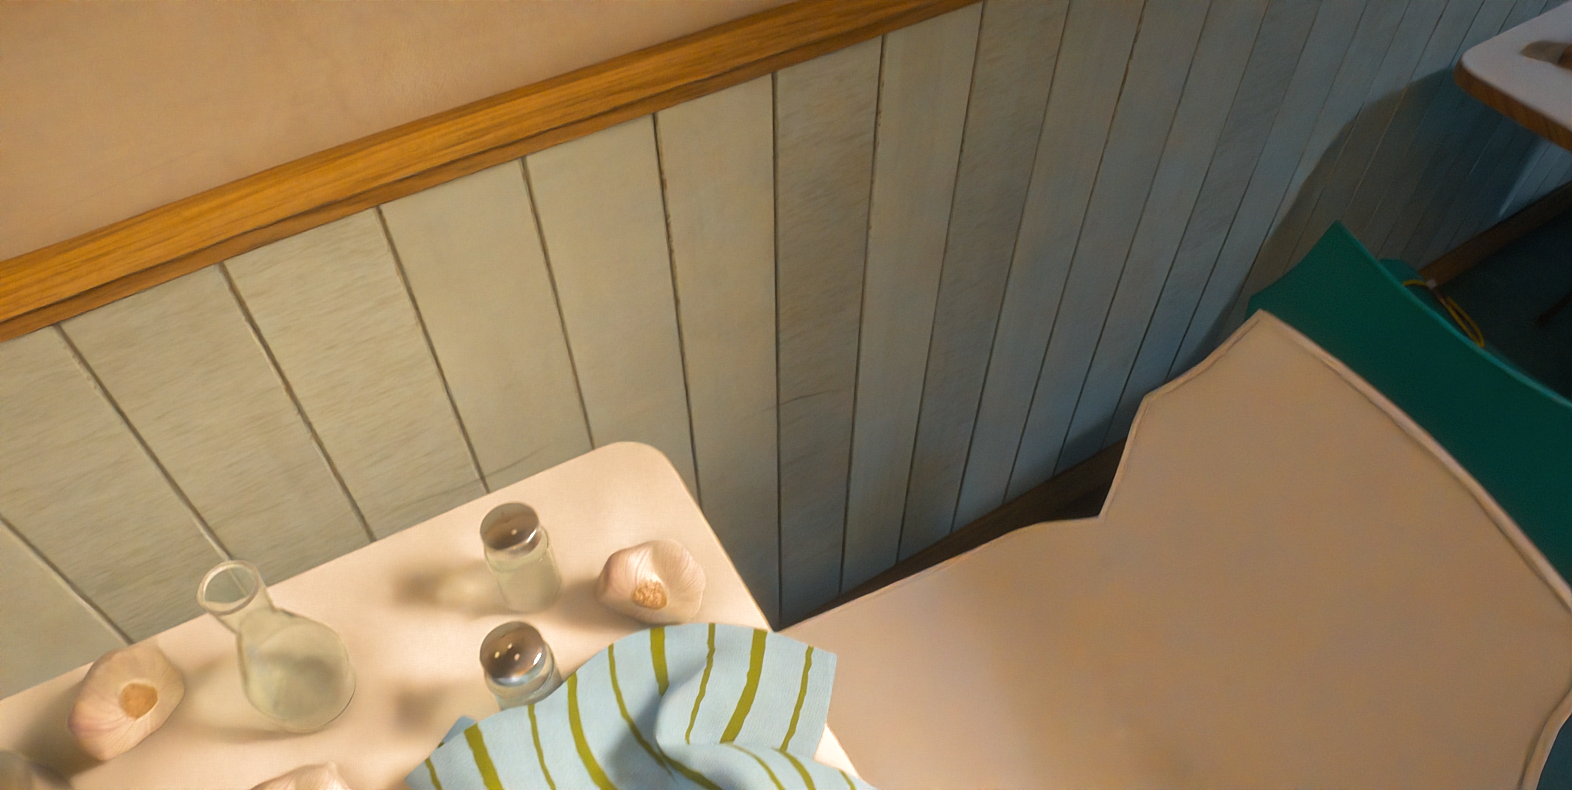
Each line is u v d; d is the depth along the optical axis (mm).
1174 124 1077
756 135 771
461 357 761
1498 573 697
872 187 885
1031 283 1137
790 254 883
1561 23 1225
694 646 686
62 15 483
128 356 613
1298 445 829
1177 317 1411
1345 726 848
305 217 612
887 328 1041
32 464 624
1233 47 1041
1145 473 975
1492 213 1895
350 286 668
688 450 996
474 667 678
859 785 624
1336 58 1172
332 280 658
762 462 1083
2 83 489
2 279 530
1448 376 828
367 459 777
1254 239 1378
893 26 764
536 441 868
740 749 597
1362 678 827
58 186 533
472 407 801
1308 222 1441
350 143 602
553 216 719
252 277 625
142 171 552
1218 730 938
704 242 816
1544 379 1835
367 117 605
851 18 725
